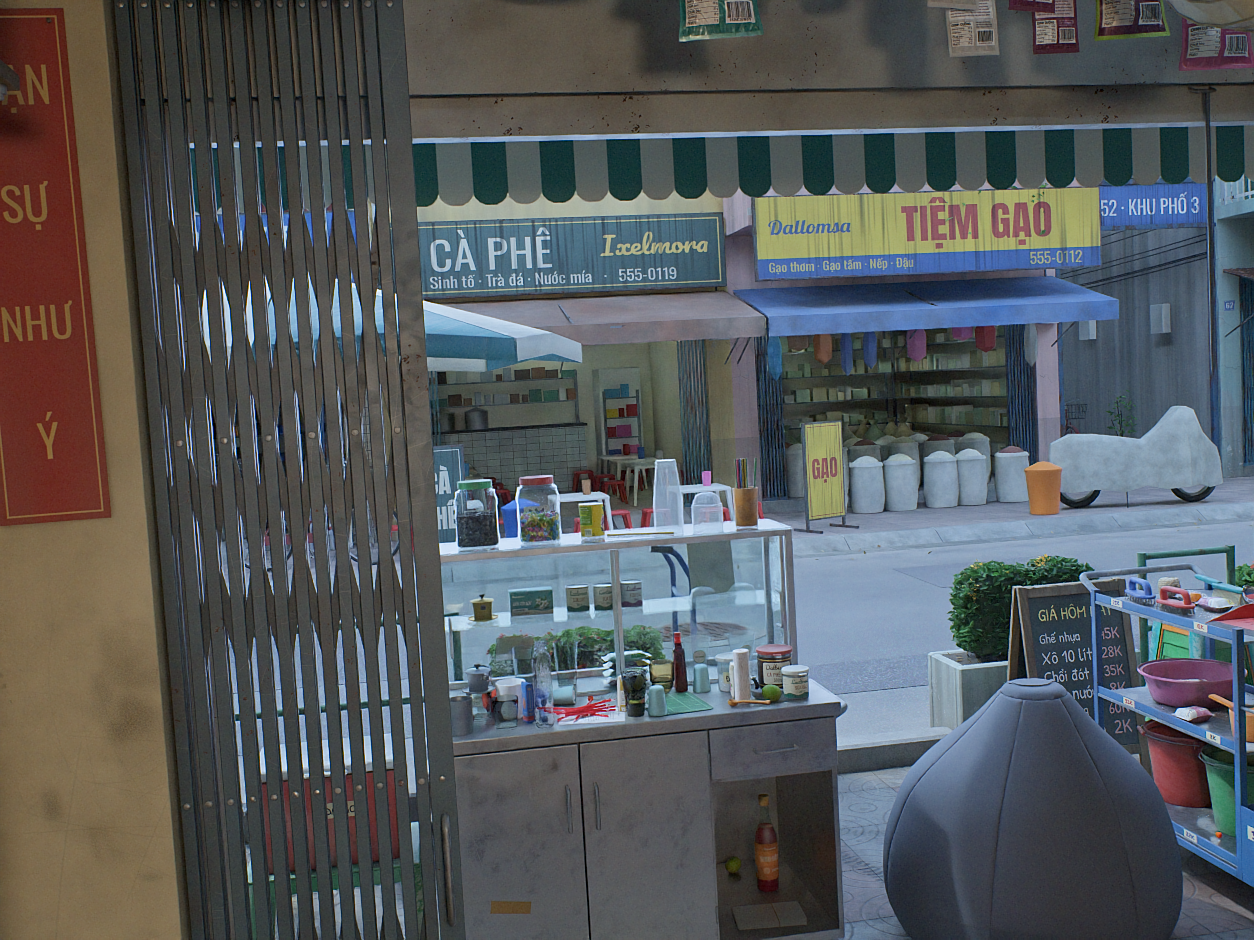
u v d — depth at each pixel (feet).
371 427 6.237
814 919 12.074
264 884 6.274
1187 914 12.937
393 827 11.962
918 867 11.900
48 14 5.717
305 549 6.221
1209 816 13.871
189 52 5.984
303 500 6.276
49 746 5.905
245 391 6.120
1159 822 11.590
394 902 6.397
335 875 11.757
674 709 11.631
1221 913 12.916
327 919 6.340
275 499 6.175
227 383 6.130
